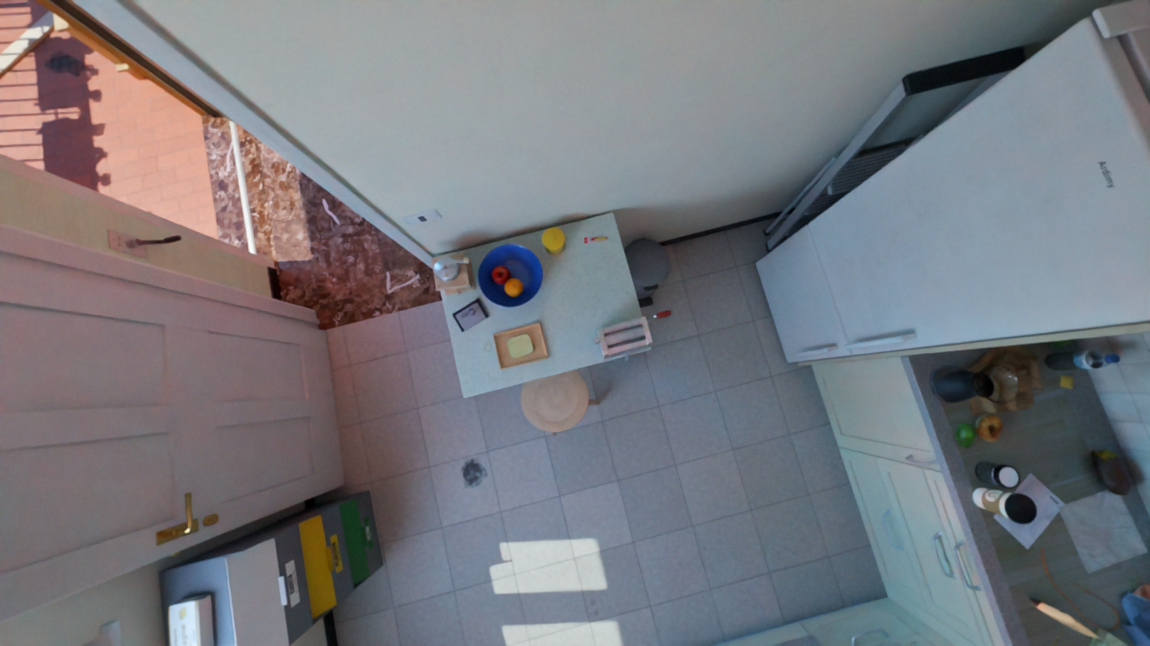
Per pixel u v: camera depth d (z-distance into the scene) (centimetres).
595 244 186.3
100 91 280.8
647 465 245.7
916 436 175.2
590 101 113.5
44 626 123.5
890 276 153.7
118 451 135.2
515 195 153.7
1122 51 84.6
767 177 199.2
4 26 287.9
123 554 129.6
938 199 127.4
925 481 175.5
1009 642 149.4
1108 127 86.3
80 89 281.1
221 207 269.1
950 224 125.6
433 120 105.3
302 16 72.6
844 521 240.7
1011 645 149.0
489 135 116.6
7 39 286.6
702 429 248.2
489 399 251.5
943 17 117.0
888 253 151.9
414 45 83.5
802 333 223.5
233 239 266.2
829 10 103.2
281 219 267.7
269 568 166.1
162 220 194.9
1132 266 88.1
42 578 110.6
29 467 113.6
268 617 161.6
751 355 253.9
